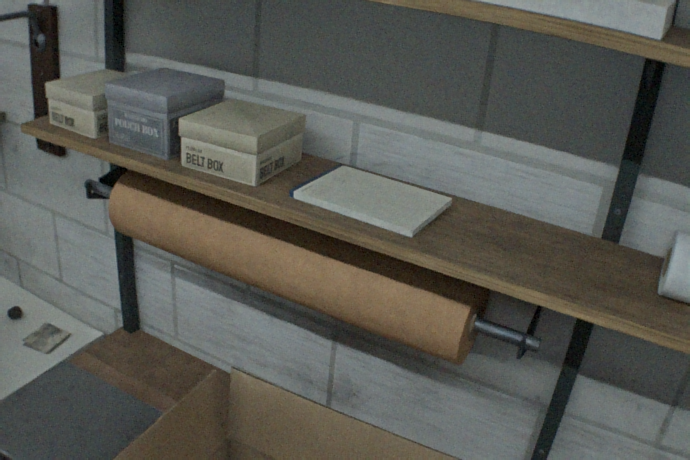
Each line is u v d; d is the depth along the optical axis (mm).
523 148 1035
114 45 1334
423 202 1012
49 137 1191
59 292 1842
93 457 1213
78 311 1826
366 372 1370
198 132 1042
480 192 1100
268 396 1012
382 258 1076
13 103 1635
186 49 1285
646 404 1087
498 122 1039
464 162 1094
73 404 1338
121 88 1094
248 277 1167
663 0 721
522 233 976
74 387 1387
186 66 1301
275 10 1157
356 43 1107
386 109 1127
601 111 952
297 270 1105
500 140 1049
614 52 910
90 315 1801
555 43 948
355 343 1355
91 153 1144
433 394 1307
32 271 1879
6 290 1914
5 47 1573
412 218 957
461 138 1081
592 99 952
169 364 1580
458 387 1270
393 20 1059
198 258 1213
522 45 974
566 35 657
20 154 1699
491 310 1172
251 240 1145
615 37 632
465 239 939
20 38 1529
